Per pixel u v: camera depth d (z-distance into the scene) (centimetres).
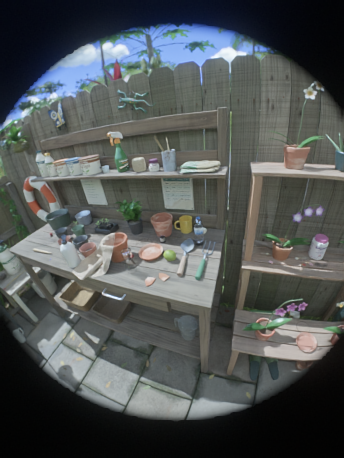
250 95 75.1
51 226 130.4
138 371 114.9
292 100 70.1
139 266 88.5
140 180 118.5
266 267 86.4
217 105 81.9
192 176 82.4
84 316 132.8
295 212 95.6
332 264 81.1
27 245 115.8
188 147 97.4
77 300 146.5
